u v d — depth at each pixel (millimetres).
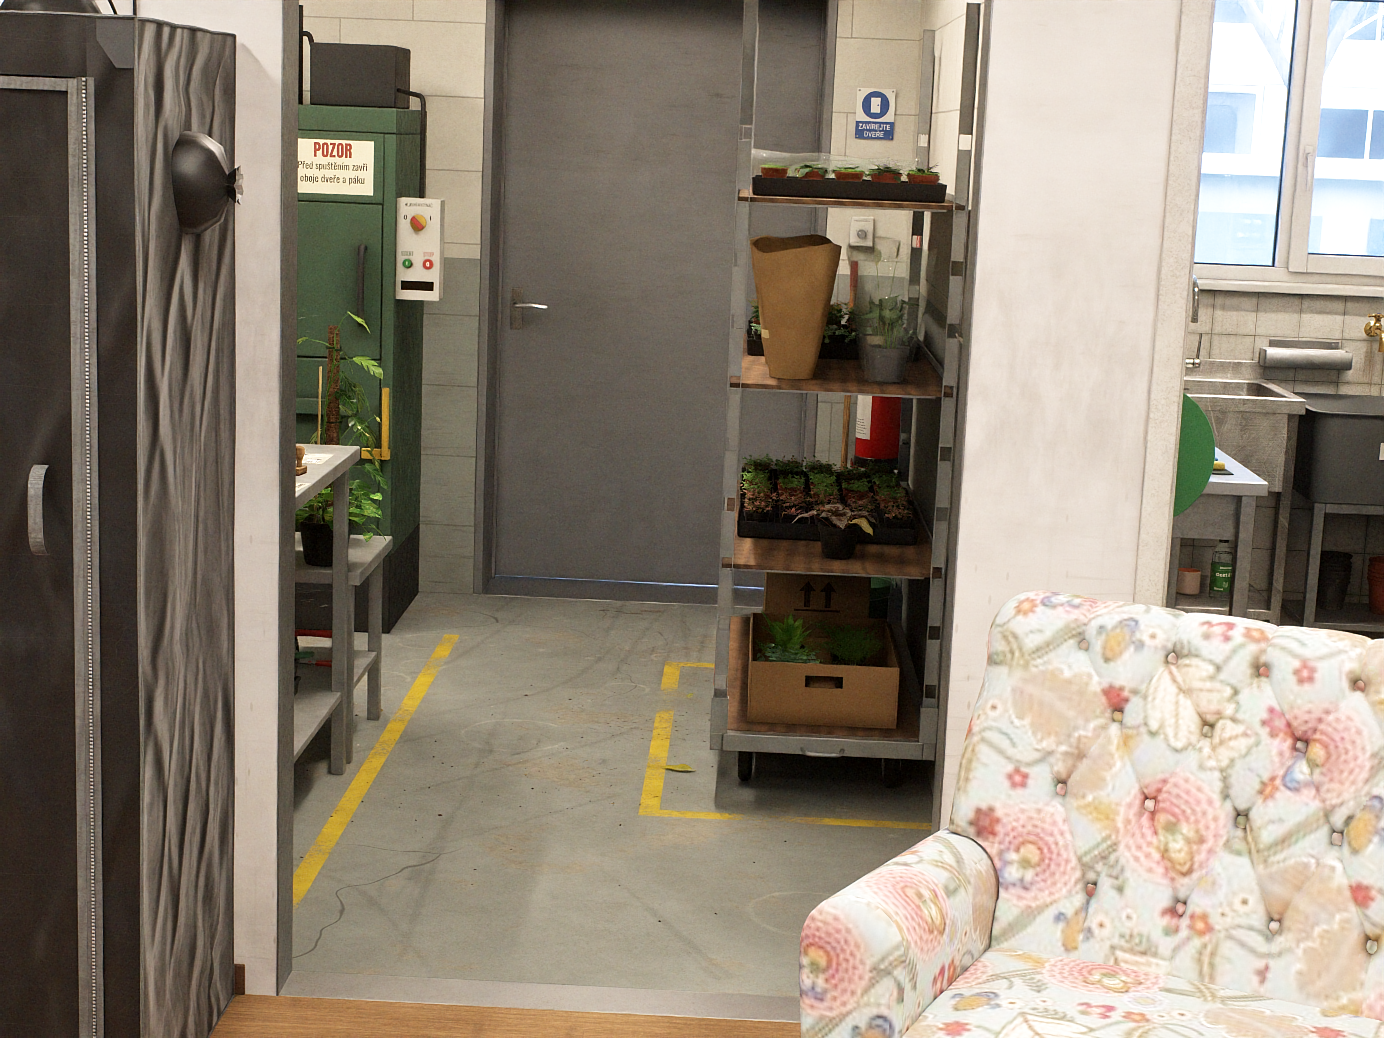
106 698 3349
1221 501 5121
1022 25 3717
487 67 7296
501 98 7551
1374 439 6856
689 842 5069
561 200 7675
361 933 4421
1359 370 7381
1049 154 3756
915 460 6567
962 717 3946
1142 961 3217
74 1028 3450
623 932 4485
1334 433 6856
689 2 7534
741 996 4173
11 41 3170
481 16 7266
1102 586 3892
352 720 5574
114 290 3232
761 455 7817
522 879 4775
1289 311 7352
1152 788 3258
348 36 7294
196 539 3698
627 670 6654
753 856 4989
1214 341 7380
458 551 7606
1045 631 3357
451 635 7012
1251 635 3241
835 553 5361
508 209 7687
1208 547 7511
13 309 3251
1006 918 3315
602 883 4771
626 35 7562
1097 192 3765
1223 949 3169
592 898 4675
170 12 3763
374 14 7277
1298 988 3115
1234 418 6830
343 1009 4041
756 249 5277
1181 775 3237
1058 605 3378
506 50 7556
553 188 7668
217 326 3768
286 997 4085
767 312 5292
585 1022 4027
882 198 5195
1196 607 6964
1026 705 3351
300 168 6734
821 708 5416
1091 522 3871
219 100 3705
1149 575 3871
